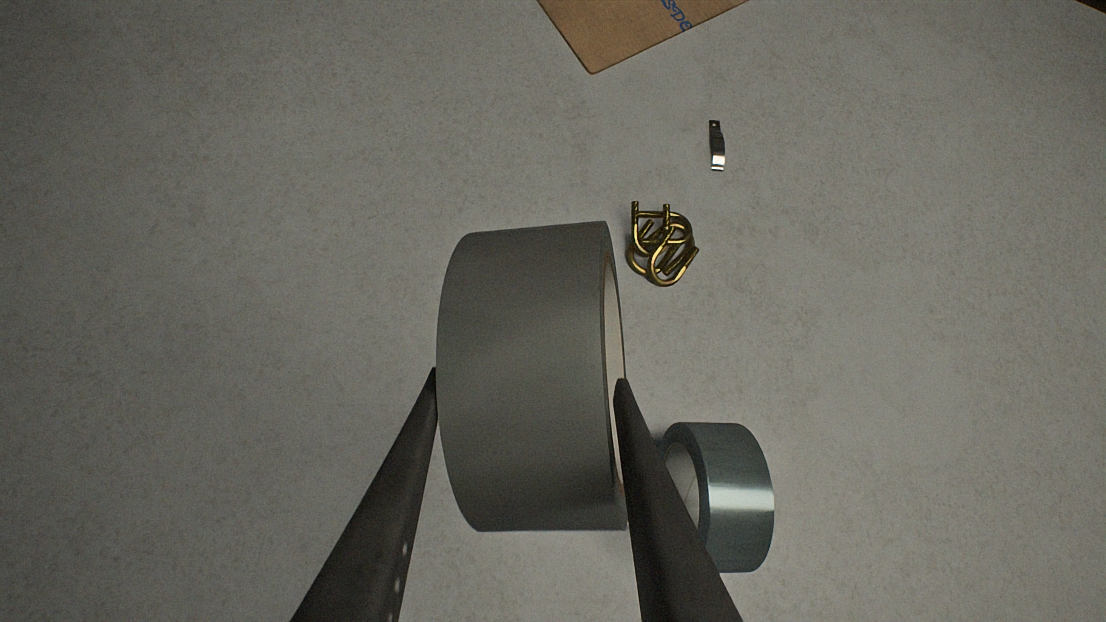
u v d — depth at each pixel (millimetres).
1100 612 591
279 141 579
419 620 489
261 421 509
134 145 554
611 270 243
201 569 473
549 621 505
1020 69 773
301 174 573
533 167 618
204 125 570
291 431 511
